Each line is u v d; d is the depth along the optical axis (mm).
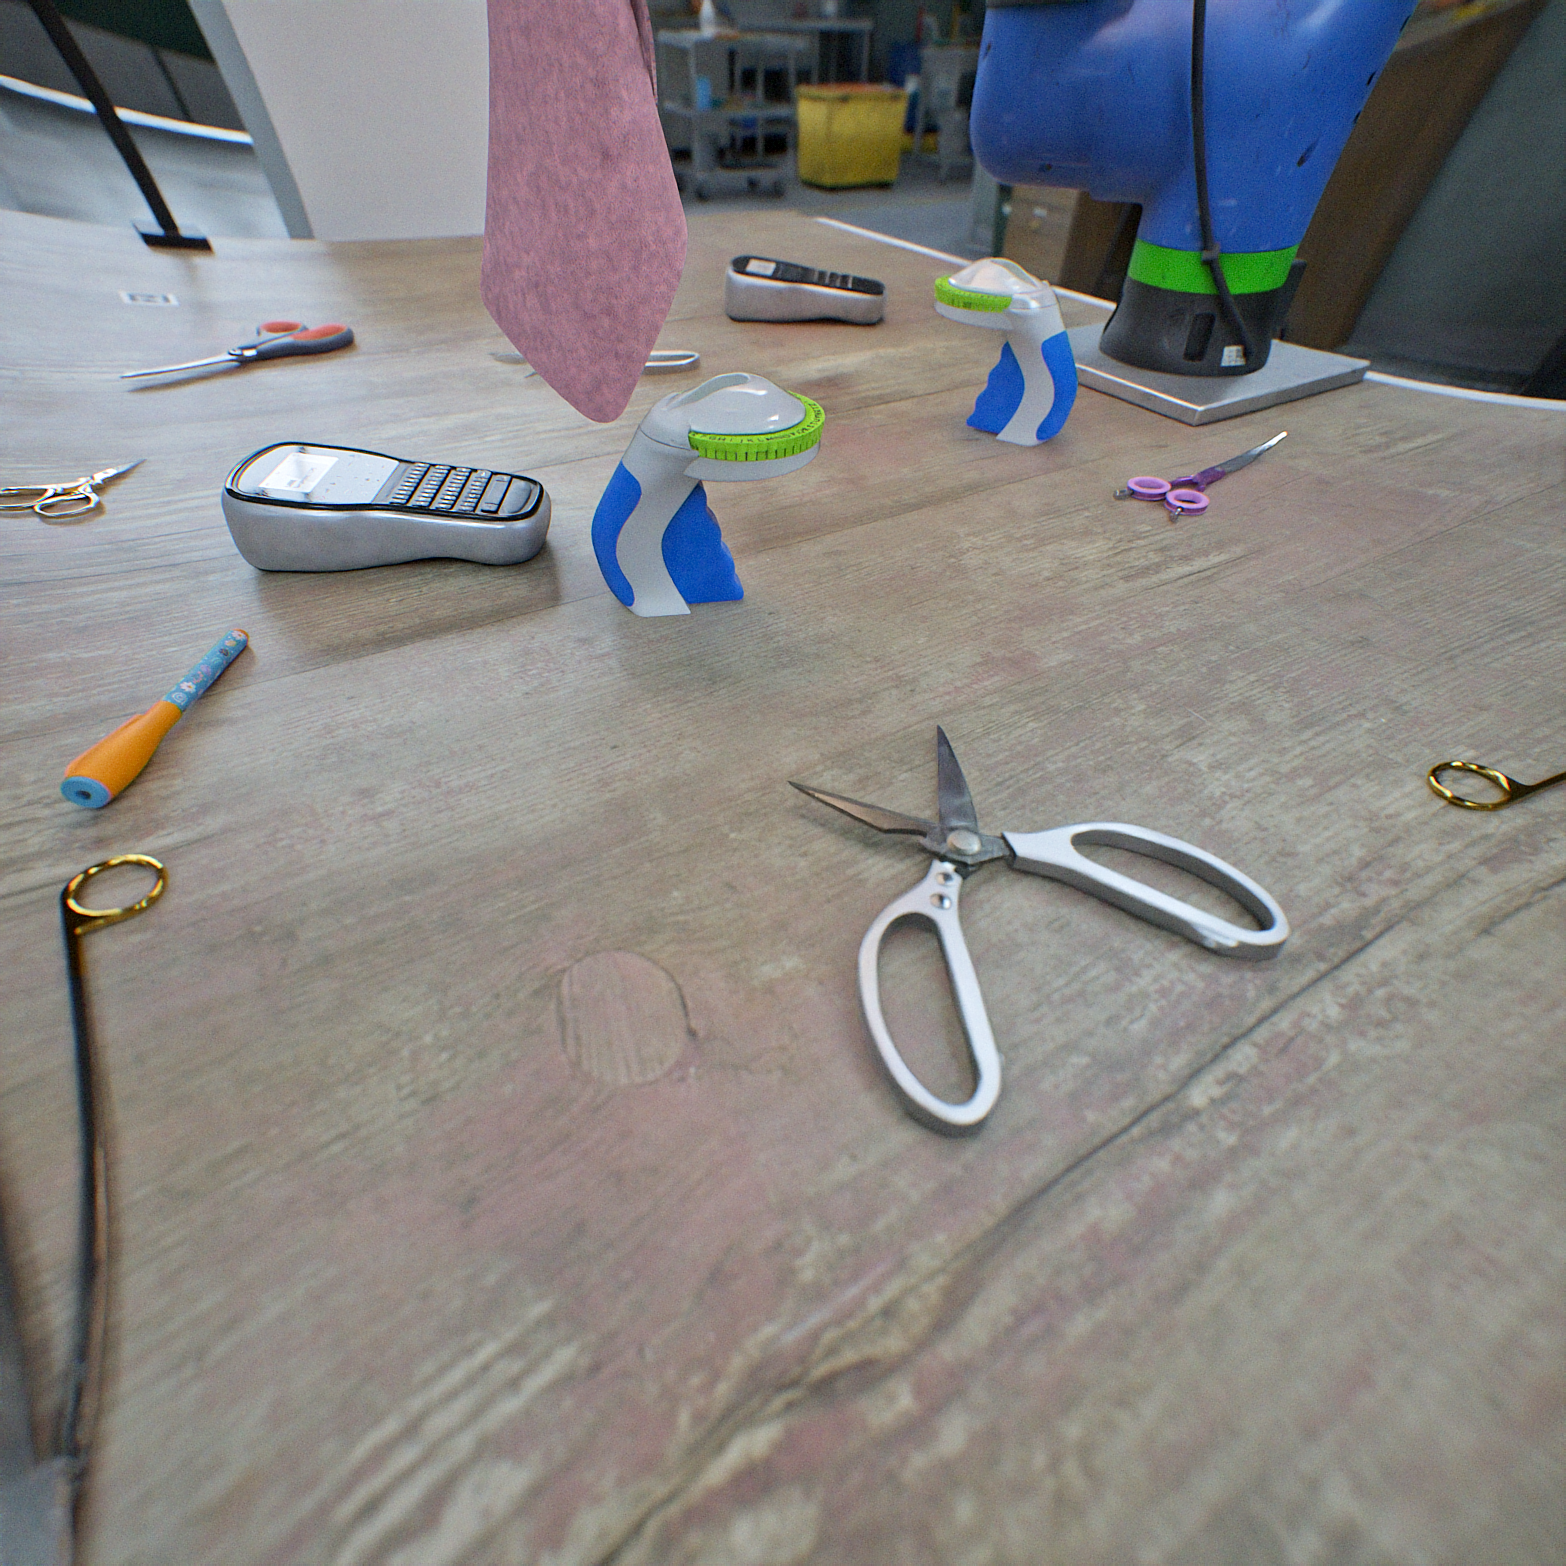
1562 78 3607
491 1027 311
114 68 7051
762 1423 227
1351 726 458
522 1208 265
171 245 1124
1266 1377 240
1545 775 431
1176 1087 301
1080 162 818
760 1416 228
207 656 459
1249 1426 233
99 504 604
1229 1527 221
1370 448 754
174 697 430
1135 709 464
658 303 512
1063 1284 253
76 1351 239
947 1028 315
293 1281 250
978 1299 250
